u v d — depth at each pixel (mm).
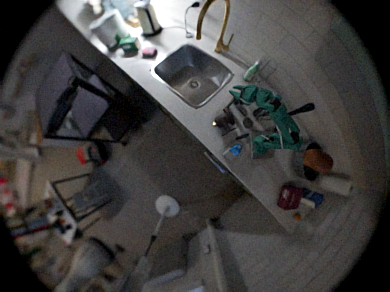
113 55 508
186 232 1397
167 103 499
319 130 392
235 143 438
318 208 451
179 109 498
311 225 417
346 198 298
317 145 403
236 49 459
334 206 350
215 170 1399
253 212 995
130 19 459
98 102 750
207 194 1398
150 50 471
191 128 496
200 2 297
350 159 267
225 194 1395
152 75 502
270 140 346
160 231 1402
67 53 383
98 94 570
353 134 212
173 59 551
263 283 346
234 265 620
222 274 545
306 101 367
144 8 301
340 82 171
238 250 734
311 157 336
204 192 1399
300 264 289
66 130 855
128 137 1419
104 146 1424
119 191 1415
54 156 1446
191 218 1398
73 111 756
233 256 710
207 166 1401
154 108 1417
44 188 1451
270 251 518
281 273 328
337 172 385
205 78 670
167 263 944
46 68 662
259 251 585
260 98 238
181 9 389
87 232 1421
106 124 1230
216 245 884
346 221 226
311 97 329
